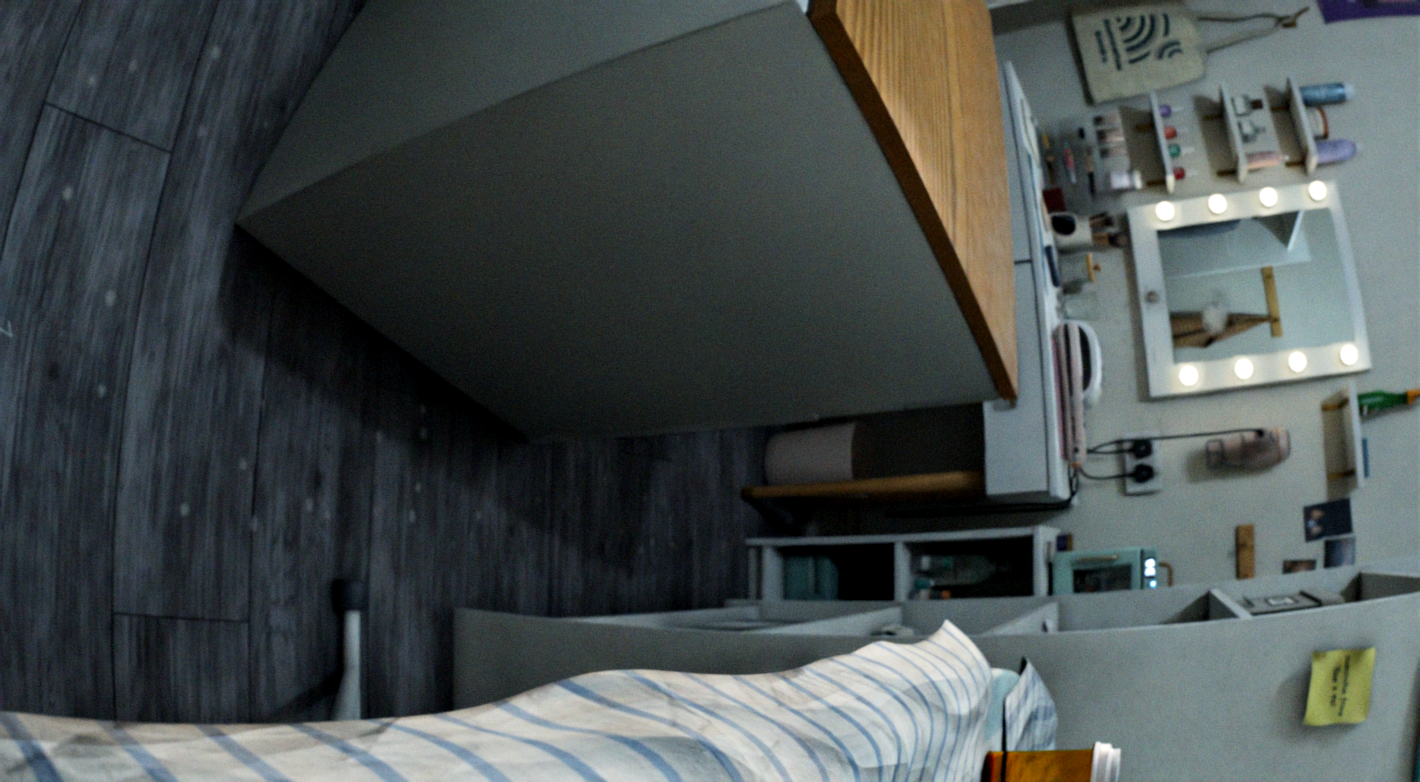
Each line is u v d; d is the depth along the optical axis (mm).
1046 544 1679
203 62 923
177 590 833
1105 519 1908
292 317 1034
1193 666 693
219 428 919
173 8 879
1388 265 1594
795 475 2085
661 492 1731
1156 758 688
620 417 1258
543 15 770
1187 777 663
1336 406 1624
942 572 1951
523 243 904
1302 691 621
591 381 1169
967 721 361
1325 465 1617
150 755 112
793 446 2104
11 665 625
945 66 896
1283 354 1696
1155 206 1947
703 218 816
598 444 1572
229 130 960
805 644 923
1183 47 1967
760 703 244
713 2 624
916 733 293
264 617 932
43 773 87
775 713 239
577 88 688
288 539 985
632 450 1662
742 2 603
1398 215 1591
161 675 789
